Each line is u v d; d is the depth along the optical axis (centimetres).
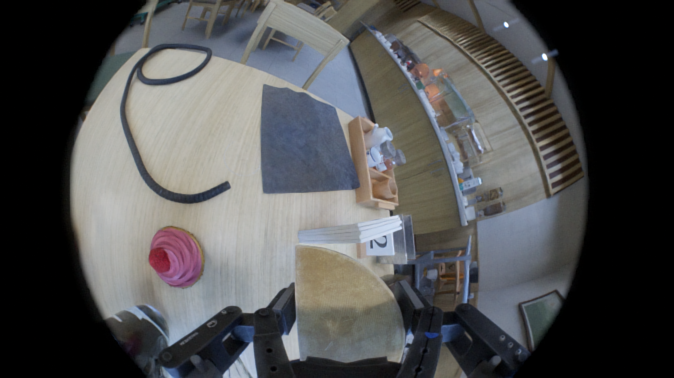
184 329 7.4
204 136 16.2
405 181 154.3
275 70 123.4
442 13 130.3
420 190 138.7
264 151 21.5
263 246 18.2
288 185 22.6
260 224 18.8
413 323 5.6
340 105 175.0
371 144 37.3
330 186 27.9
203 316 10.0
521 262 63.6
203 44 72.5
